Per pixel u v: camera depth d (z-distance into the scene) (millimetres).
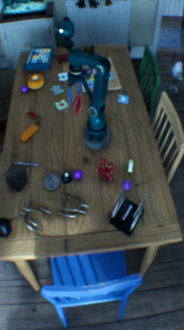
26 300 1657
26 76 1798
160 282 1738
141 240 1128
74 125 1521
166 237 1135
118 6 2489
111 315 1615
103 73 1094
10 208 1209
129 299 1675
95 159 1381
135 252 1866
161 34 3699
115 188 1280
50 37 2639
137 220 1166
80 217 1190
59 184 1286
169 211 1209
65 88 1717
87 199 1244
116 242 1123
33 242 1116
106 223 1174
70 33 1298
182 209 2067
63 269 1342
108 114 1576
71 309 1634
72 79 1273
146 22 2972
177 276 1759
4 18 2429
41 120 1543
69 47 1423
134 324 1581
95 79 1138
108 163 1260
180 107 2768
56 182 1280
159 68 3181
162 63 3250
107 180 1298
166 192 1269
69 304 1240
